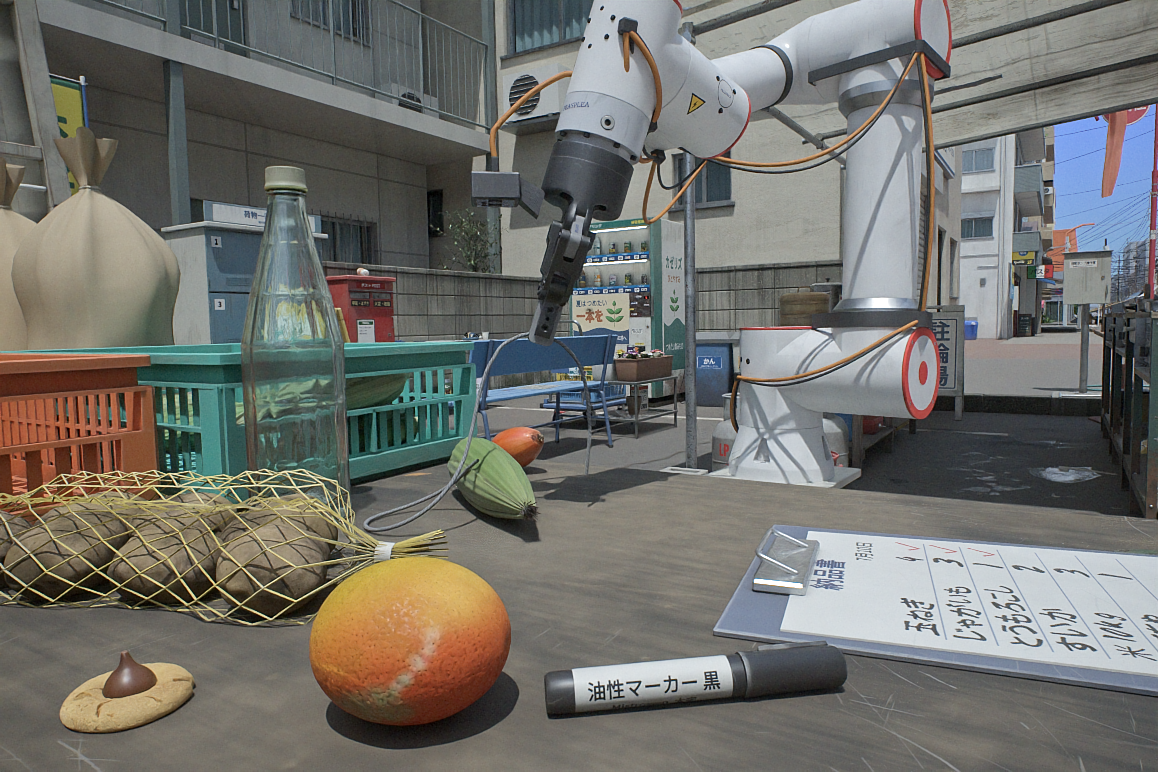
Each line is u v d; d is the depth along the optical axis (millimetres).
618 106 635
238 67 6476
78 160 1186
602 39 638
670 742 305
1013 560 509
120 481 669
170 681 347
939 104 4819
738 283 7679
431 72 10103
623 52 631
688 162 3277
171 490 730
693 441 3369
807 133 4901
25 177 1553
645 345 7397
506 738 311
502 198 645
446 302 7655
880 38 921
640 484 797
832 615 420
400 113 8068
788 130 7645
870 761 290
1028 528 604
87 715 321
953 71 4124
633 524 639
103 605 472
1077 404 6211
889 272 936
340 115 7651
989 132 5655
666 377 5856
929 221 896
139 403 678
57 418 841
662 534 607
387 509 708
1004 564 501
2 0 1480
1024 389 7040
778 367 1022
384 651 292
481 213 9826
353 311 5983
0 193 1349
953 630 397
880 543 554
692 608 448
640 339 7422
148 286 1151
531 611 448
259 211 5239
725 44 3485
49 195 1555
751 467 1043
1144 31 3772
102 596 465
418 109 9450
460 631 301
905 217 935
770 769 286
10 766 297
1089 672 350
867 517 647
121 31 5668
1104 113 5261
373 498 755
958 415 6058
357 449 829
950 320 6256
